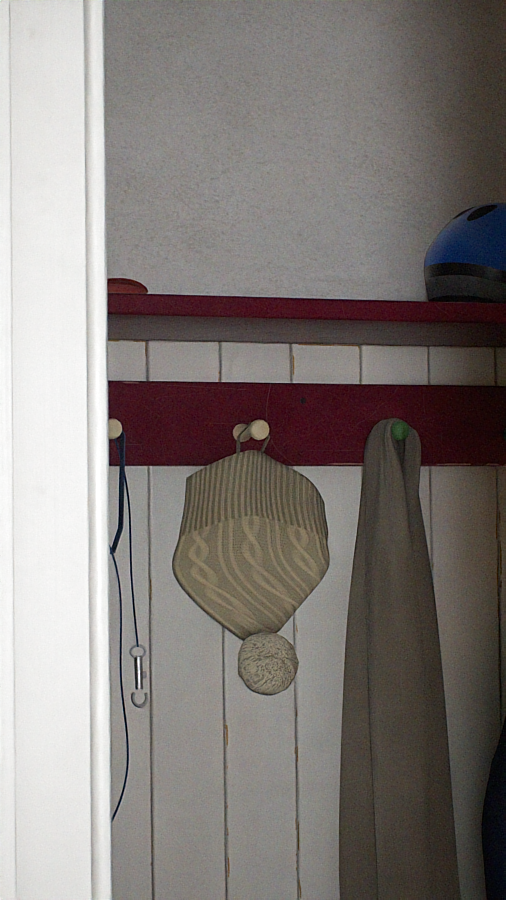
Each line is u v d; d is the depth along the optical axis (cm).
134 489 254.4
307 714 260.1
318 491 255.0
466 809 266.3
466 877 265.8
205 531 250.2
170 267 258.7
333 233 265.8
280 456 258.7
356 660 260.2
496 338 259.7
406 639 251.2
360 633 260.4
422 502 266.4
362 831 258.9
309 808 259.6
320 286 264.9
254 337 254.8
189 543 249.2
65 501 112.7
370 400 262.8
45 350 112.8
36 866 111.3
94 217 114.6
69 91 113.9
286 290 263.4
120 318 232.2
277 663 245.5
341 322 239.2
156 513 255.2
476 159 272.6
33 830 111.3
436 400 265.7
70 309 113.3
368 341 261.4
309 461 259.9
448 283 251.2
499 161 273.6
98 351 114.3
